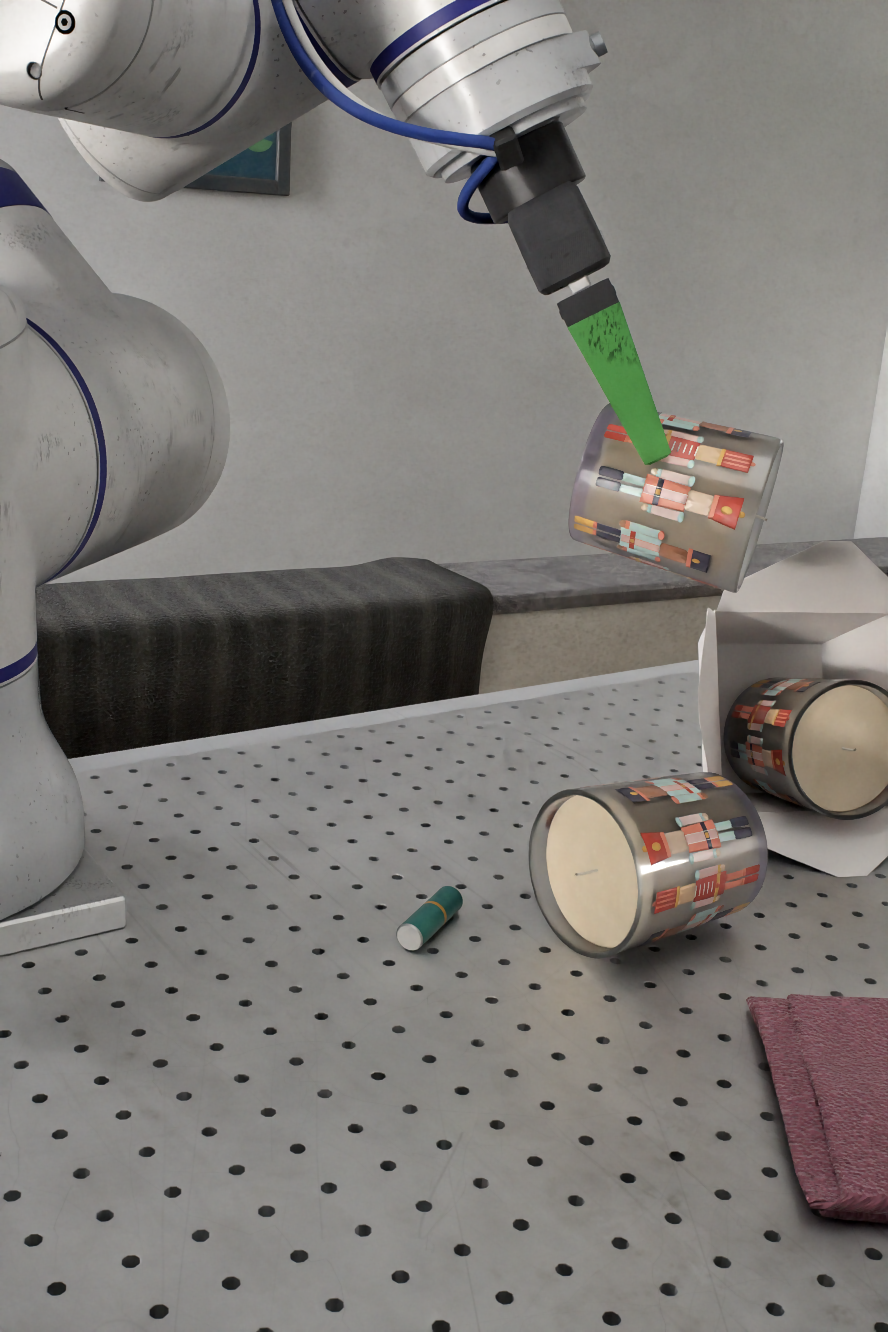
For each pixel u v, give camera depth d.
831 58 2.888
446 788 0.831
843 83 2.924
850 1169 0.476
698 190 2.826
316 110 2.379
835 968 0.644
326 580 1.549
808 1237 0.460
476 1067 0.547
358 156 2.443
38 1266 0.424
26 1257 0.428
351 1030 0.567
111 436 0.667
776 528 3.237
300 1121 0.505
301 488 2.595
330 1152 0.489
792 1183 0.488
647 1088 0.540
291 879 0.698
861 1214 0.466
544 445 2.837
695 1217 0.467
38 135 2.169
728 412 3.053
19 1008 0.566
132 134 0.648
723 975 0.631
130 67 0.514
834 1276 0.443
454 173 0.641
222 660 1.392
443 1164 0.487
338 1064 0.543
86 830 0.739
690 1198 0.477
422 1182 0.476
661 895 0.608
